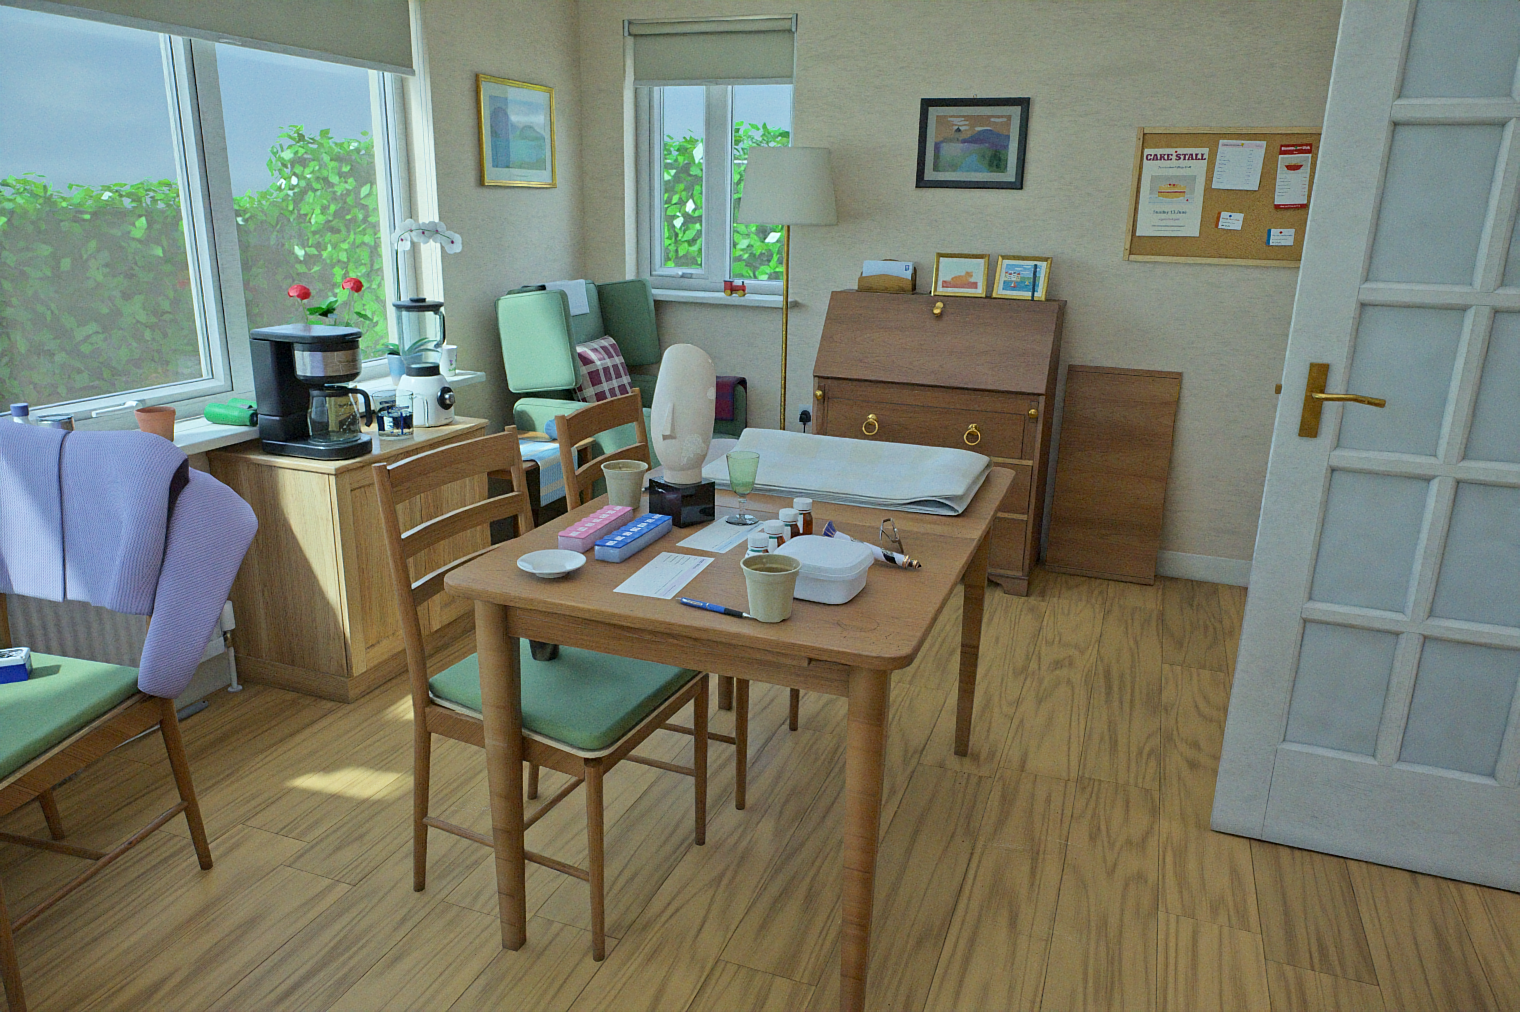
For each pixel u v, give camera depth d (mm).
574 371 3815
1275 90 3532
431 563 3136
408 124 3580
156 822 2038
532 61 4045
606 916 2072
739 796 2432
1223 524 3947
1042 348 3654
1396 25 1895
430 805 2432
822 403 3904
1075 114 3763
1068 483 4013
